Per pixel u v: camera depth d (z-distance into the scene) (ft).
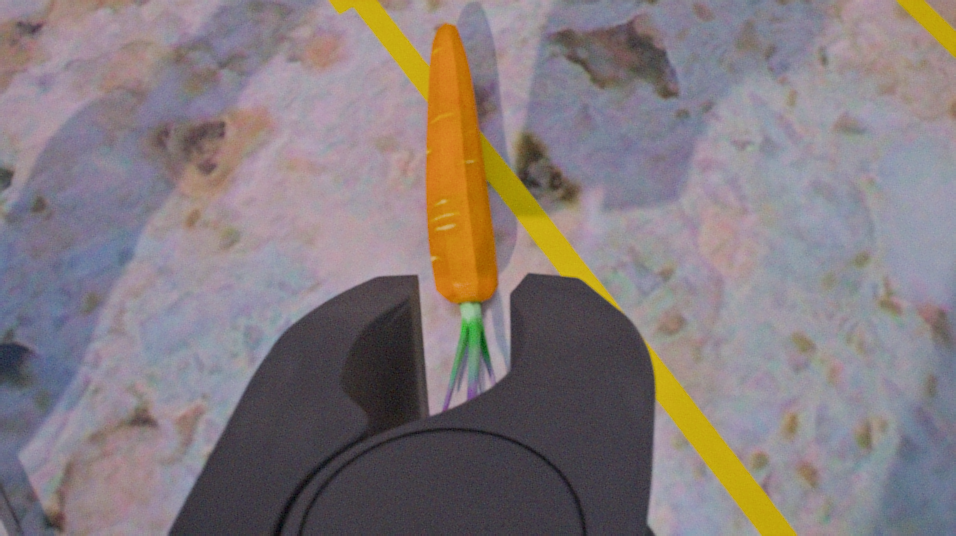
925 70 1.034
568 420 0.320
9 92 1.065
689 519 0.859
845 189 0.981
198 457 0.896
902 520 0.850
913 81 1.029
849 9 1.069
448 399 0.864
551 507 0.268
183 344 0.941
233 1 1.102
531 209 0.984
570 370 0.361
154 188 1.010
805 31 1.059
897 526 0.849
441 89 0.940
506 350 0.927
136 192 1.009
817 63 1.042
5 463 0.899
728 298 0.940
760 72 1.040
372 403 0.447
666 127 1.017
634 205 0.982
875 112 1.016
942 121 1.009
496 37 1.069
